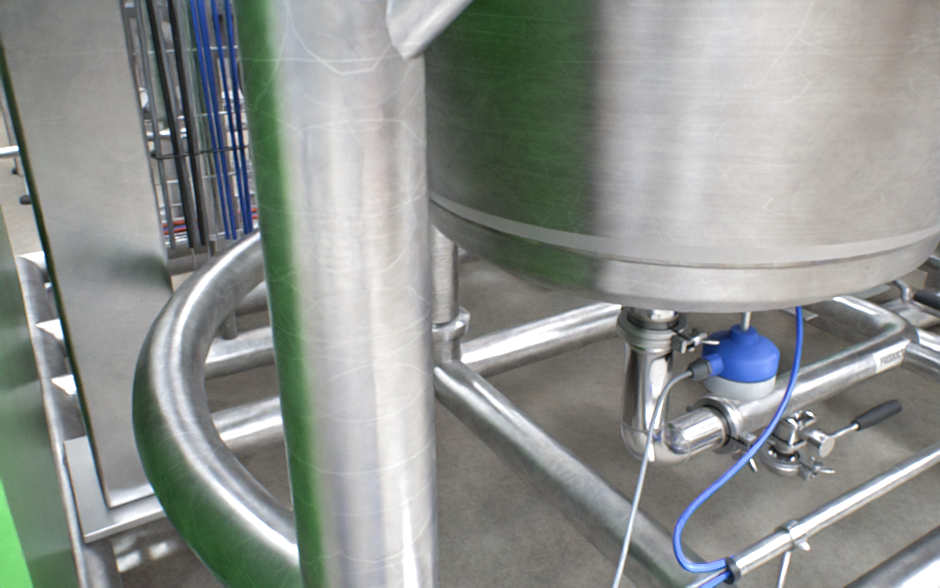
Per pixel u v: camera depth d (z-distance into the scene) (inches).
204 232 49.06
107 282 33.30
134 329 34.60
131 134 31.83
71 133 30.66
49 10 28.90
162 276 34.46
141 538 50.04
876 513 52.01
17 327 31.49
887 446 58.95
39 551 15.91
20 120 29.61
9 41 28.57
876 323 47.71
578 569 47.42
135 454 36.62
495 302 83.02
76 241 32.09
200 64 45.70
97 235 32.45
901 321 46.55
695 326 77.64
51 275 32.14
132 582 46.57
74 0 29.21
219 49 45.93
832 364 41.89
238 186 49.32
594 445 59.19
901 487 54.49
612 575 46.96
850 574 46.97
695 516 51.79
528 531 50.52
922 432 60.63
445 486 54.75
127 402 35.56
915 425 61.52
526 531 50.52
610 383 67.57
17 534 12.55
